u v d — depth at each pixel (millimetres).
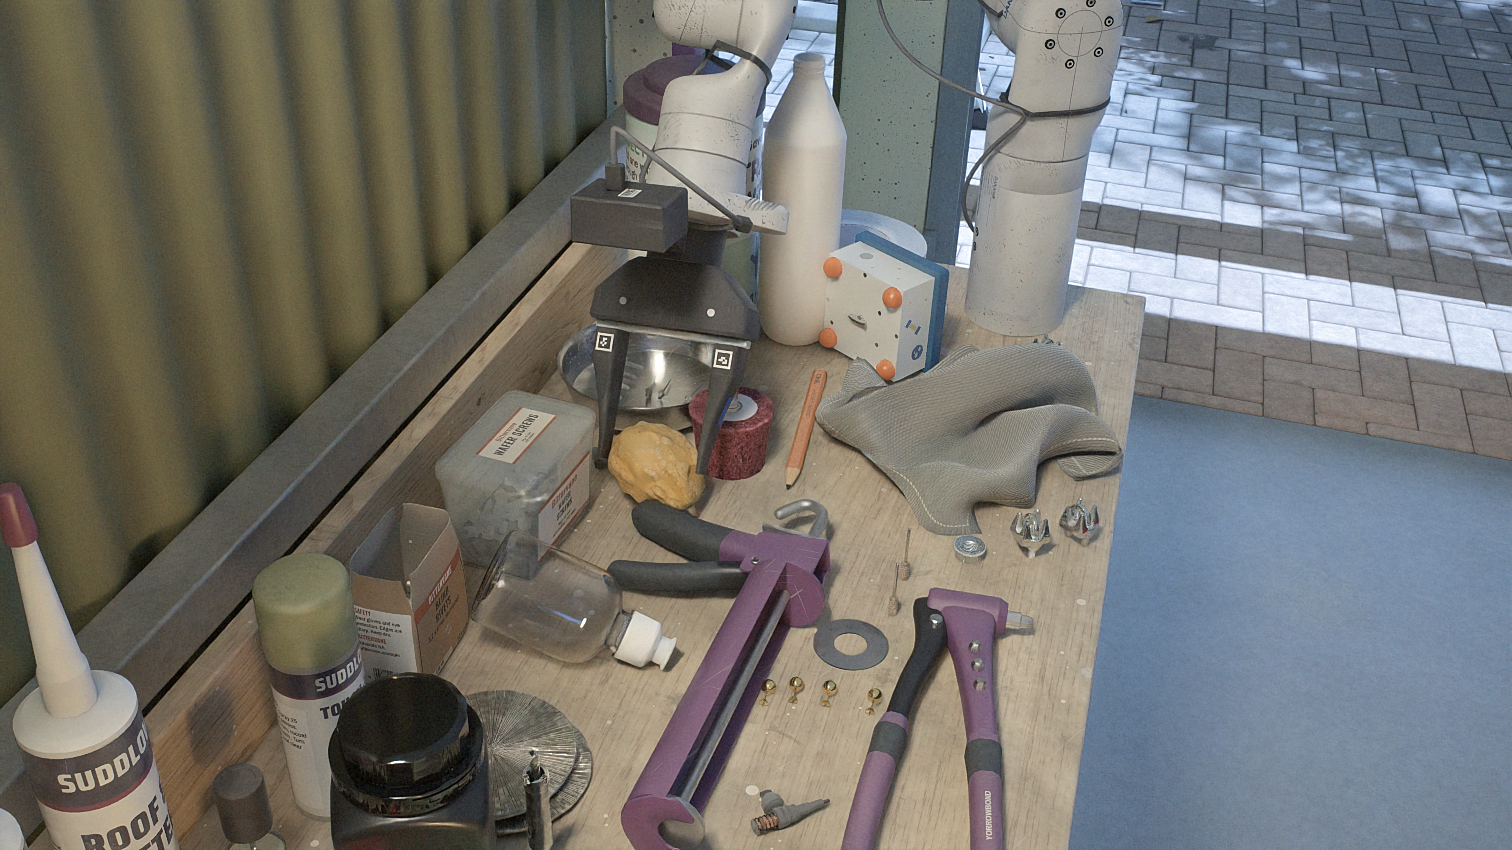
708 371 1244
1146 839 1969
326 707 791
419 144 1109
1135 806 2018
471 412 1101
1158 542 2524
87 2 716
